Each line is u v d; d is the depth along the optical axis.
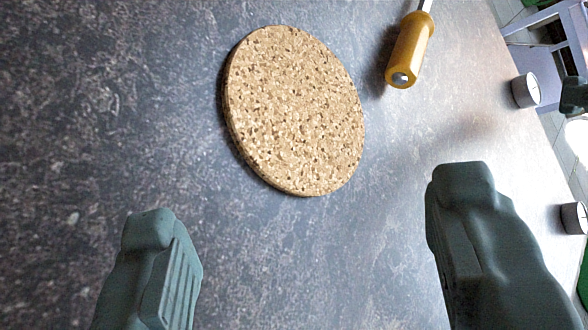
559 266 0.405
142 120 0.164
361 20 0.277
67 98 0.147
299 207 0.206
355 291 0.218
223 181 0.181
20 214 0.131
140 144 0.161
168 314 0.096
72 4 0.156
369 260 0.230
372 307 0.223
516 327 0.073
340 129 0.229
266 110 0.198
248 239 0.183
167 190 0.164
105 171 0.150
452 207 0.102
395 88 0.285
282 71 0.210
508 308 0.076
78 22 0.156
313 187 0.206
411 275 0.251
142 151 0.161
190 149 0.174
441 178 0.106
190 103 0.179
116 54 0.163
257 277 0.182
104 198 0.148
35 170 0.136
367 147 0.251
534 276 0.081
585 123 3.303
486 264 0.085
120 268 0.112
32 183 0.135
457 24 0.375
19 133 0.135
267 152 0.193
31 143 0.137
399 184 0.263
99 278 0.141
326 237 0.213
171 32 0.181
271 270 0.187
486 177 0.101
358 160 0.233
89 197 0.145
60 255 0.135
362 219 0.234
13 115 0.135
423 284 0.257
